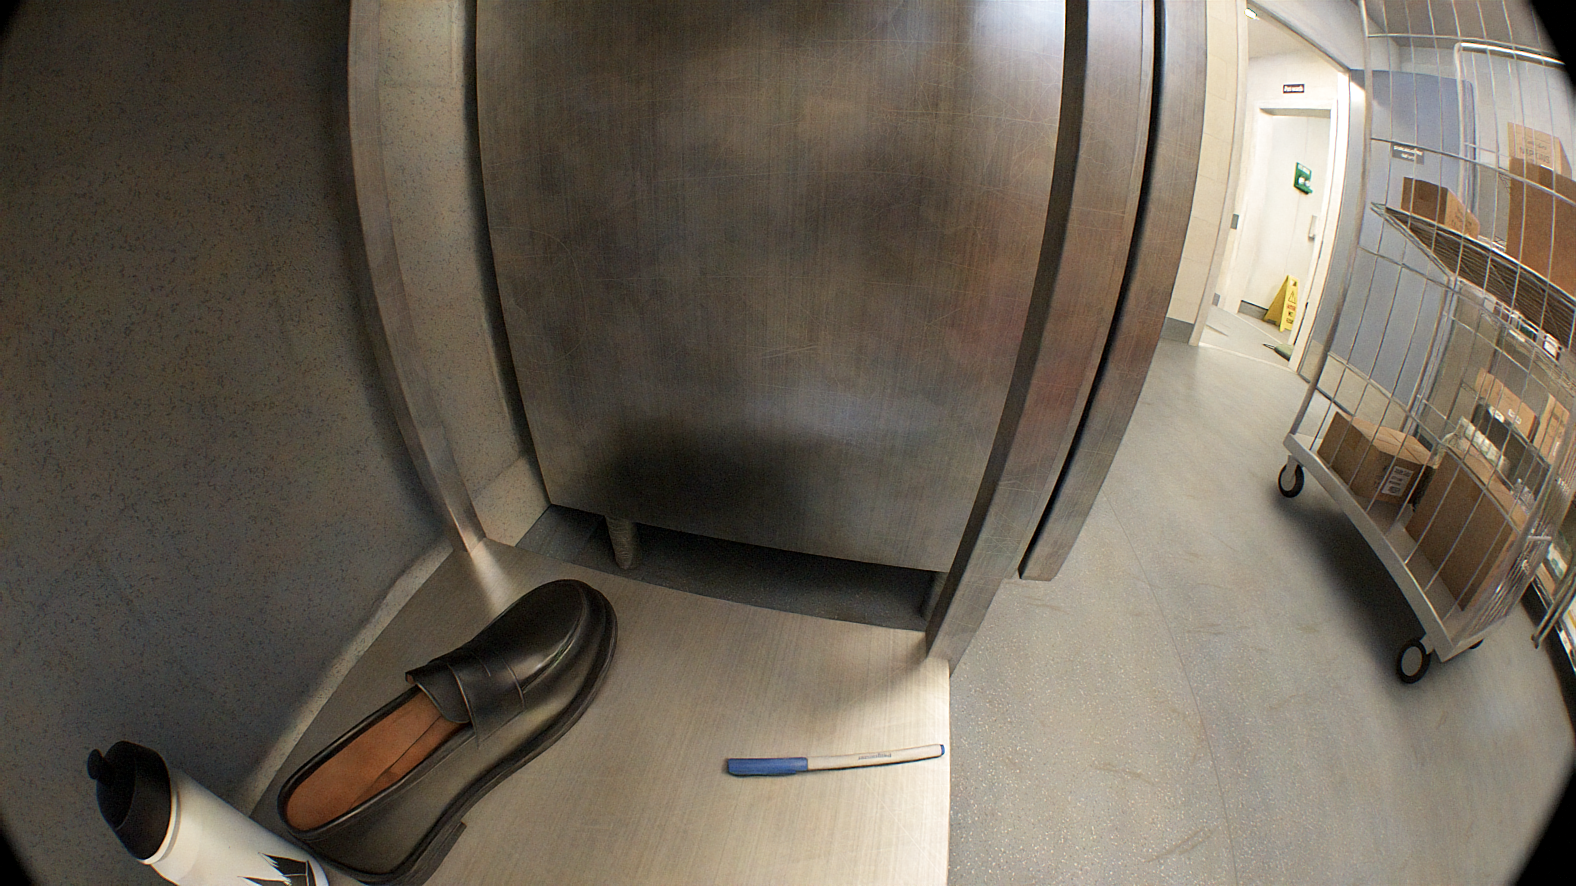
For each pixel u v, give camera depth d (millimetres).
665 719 295
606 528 779
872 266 365
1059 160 177
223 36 90
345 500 312
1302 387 1613
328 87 204
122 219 75
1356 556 588
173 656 124
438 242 381
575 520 718
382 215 263
